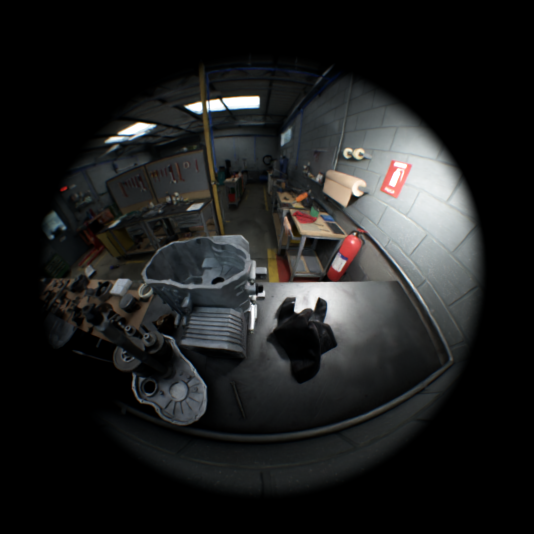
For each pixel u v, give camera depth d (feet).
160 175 5.077
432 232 1.306
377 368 1.165
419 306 1.622
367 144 2.244
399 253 2.143
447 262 1.080
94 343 0.629
